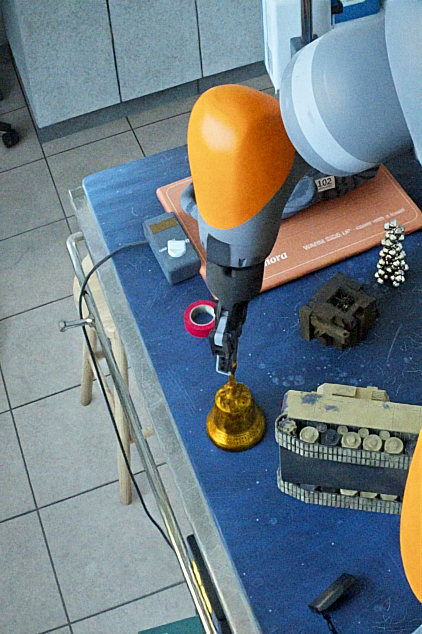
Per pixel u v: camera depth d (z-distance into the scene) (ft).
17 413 8.308
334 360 5.062
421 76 2.670
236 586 4.499
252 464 4.696
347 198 5.766
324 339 5.035
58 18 9.583
